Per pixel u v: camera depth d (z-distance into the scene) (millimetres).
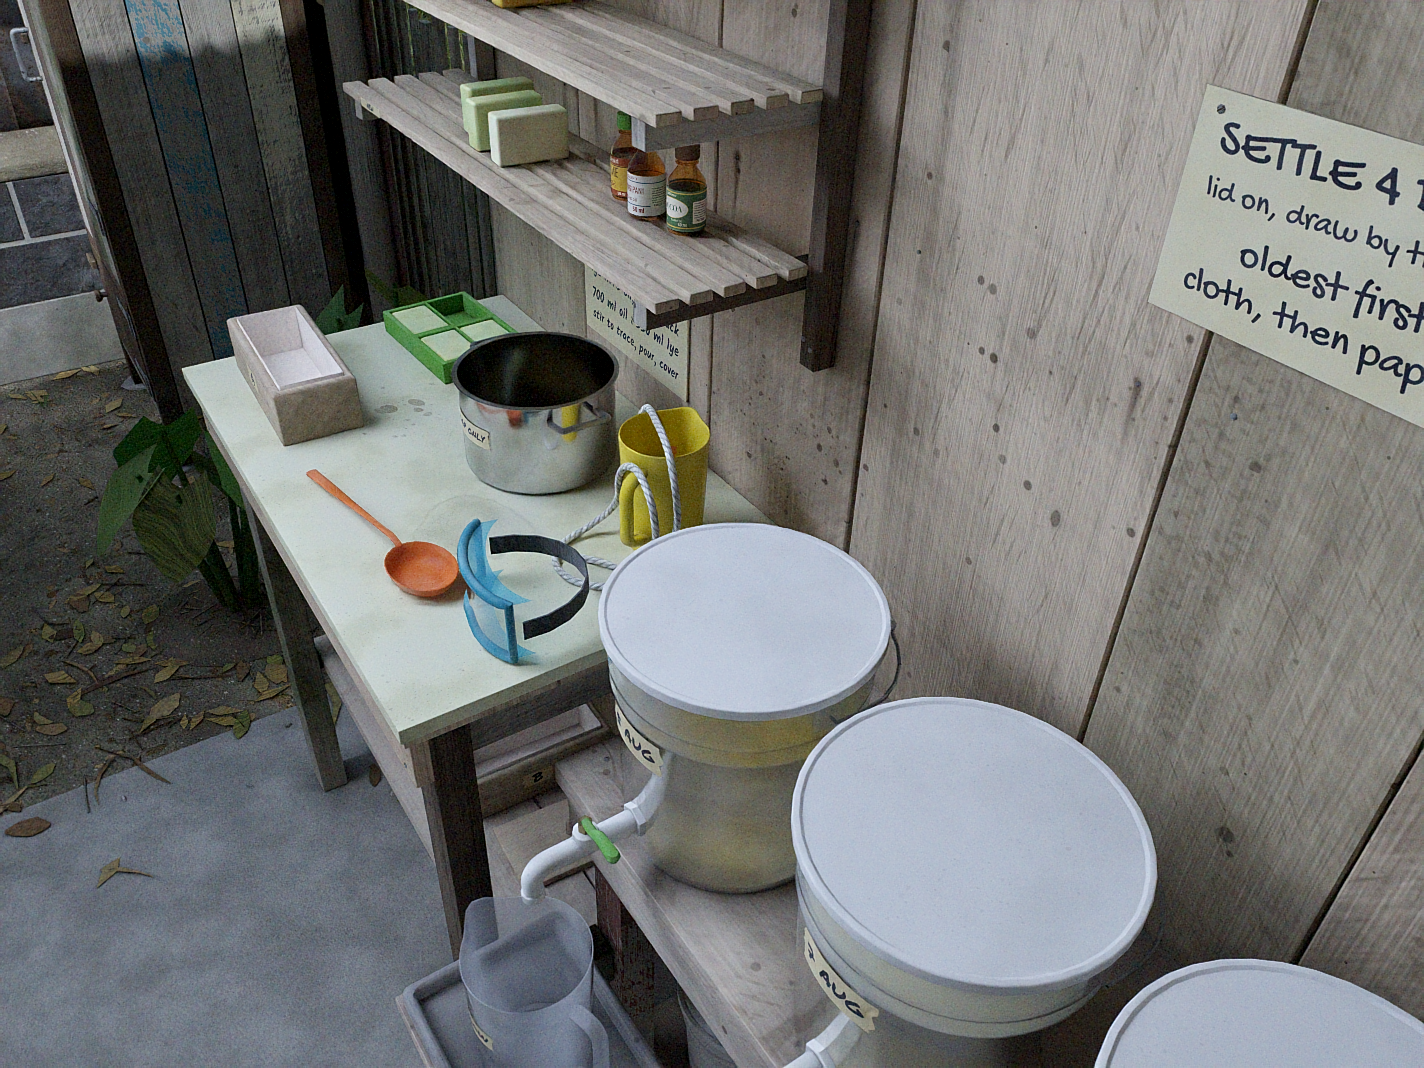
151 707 2318
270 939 1893
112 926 1902
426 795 1259
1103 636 996
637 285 1053
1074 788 854
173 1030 1757
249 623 2496
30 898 1941
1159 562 916
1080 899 773
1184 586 902
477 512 1397
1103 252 869
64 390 3357
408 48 2700
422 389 1642
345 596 1258
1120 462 919
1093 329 900
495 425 1374
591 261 1103
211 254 2803
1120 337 880
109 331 3464
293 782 2170
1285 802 884
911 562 1197
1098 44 816
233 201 2769
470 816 1253
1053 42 847
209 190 2724
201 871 1998
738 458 1433
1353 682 802
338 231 2951
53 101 2761
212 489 2962
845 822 821
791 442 1319
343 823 2095
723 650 968
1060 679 1059
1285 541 813
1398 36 648
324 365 1603
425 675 1160
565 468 1413
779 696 924
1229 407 818
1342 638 799
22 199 3153
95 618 2535
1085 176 861
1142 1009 708
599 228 1165
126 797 2126
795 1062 883
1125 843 813
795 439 1310
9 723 2269
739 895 1081
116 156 2574
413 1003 1229
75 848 2028
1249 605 856
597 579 1297
